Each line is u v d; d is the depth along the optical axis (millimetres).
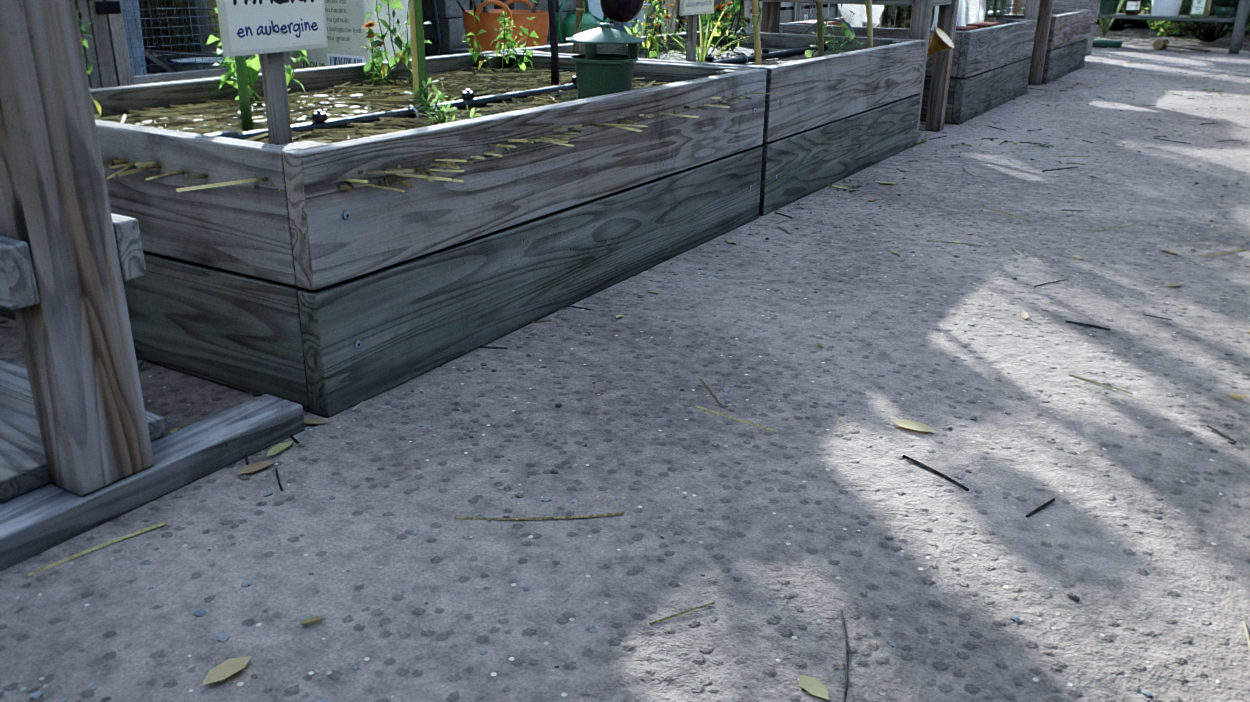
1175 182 2344
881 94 2452
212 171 1044
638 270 1584
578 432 1046
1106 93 4051
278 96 1043
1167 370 1233
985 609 765
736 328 1353
